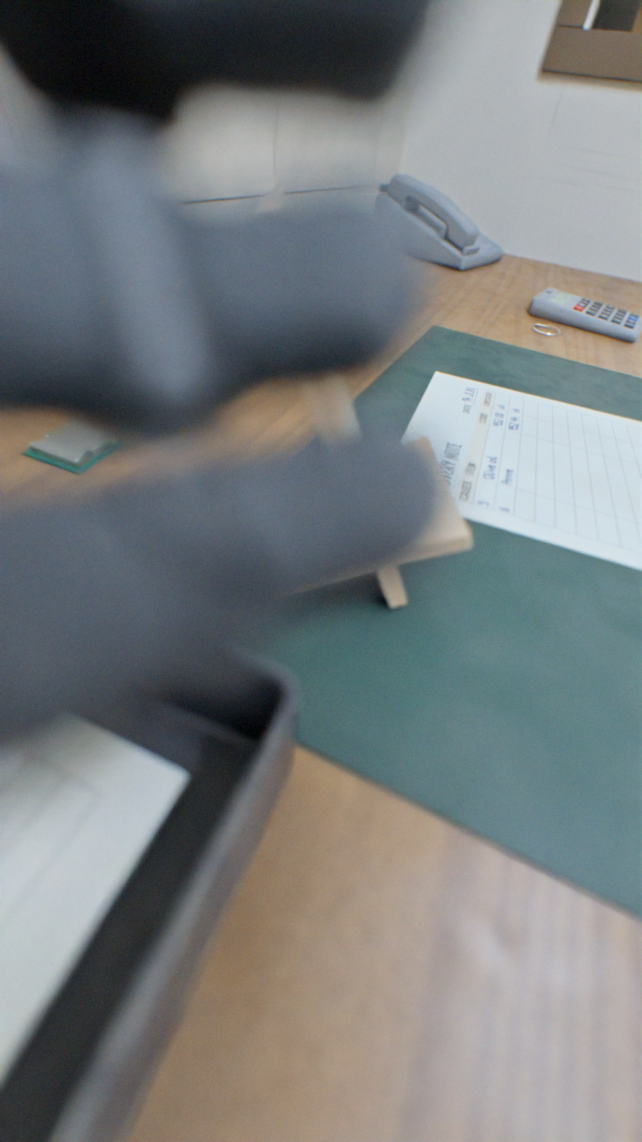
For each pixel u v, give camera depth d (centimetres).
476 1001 10.7
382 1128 9.2
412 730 15.2
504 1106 9.6
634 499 27.4
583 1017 10.7
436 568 21.1
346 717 15.3
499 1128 9.4
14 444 24.6
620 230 86.7
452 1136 9.2
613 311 57.2
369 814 13.4
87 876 10.9
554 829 13.5
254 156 54.3
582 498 26.8
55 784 12.2
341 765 14.1
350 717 15.3
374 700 15.8
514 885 12.5
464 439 30.4
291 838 12.7
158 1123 8.9
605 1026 10.7
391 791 13.8
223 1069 9.5
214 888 8.1
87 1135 5.7
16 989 9.4
